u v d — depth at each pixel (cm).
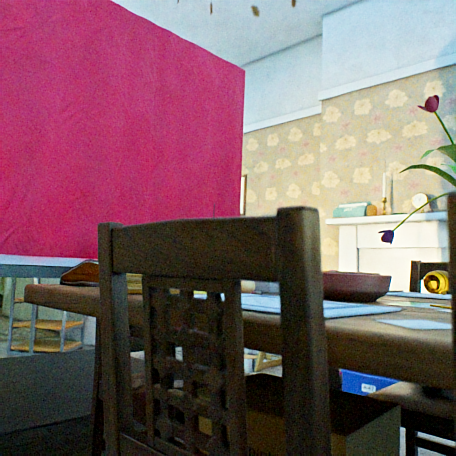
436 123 290.3
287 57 418.8
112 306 65.4
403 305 82.9
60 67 156.5
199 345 53.1
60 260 154.9
